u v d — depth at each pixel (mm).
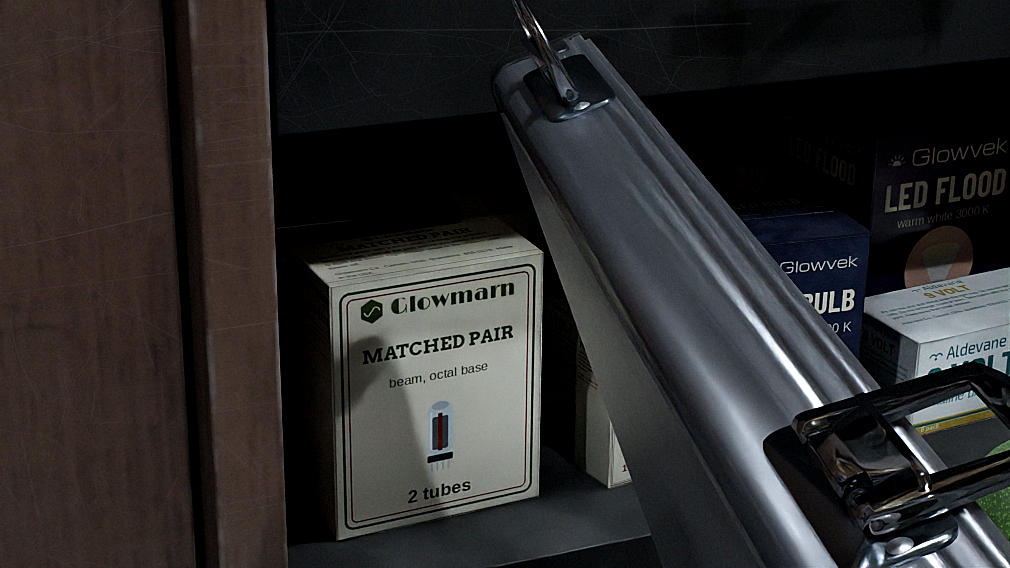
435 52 716
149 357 742
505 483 864
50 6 677
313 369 825
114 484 756
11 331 716
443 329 818
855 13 785
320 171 923
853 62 794
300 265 820
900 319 944
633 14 744
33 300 715
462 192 1054
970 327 935
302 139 1191
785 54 779
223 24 679
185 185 721
